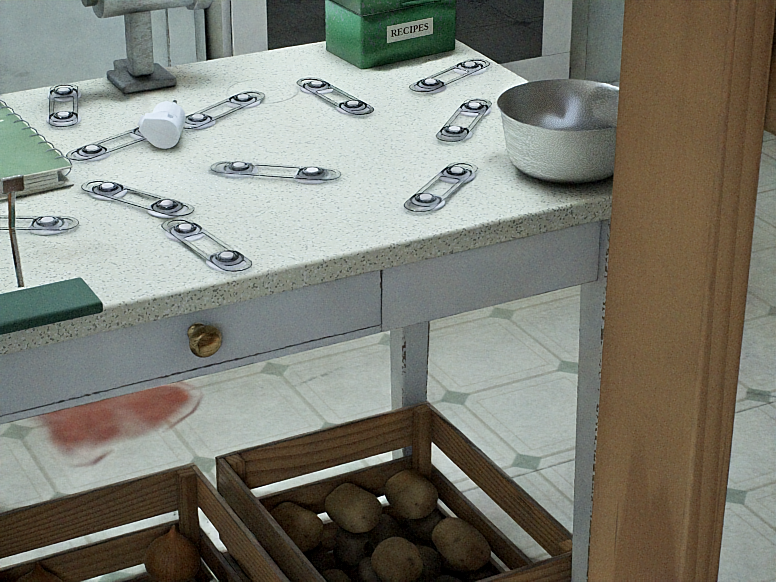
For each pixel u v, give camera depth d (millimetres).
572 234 1990
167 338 1793
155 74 2227
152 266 1769
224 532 2362
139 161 2009
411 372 2572
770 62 583
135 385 1802
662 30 601
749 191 600
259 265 1772
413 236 1834
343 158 2019
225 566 2394
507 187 1947
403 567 2365
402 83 2237
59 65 3338
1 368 1718
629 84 625
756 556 2630
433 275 1922
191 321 1798
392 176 1973
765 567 2605
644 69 615
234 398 3035
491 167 1997
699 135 595
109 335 1760
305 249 1805
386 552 2391
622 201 644
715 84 581
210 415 2984
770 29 576
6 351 1661
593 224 1999
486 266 1951
